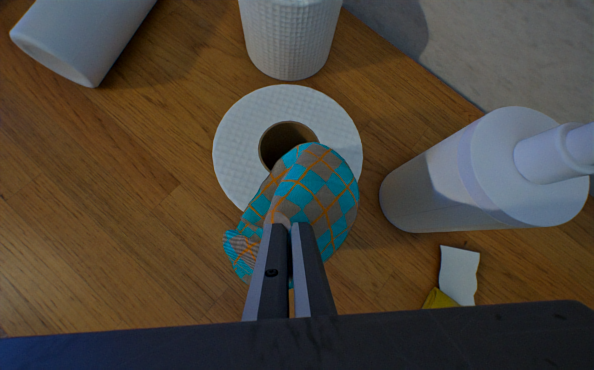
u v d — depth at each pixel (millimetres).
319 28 219
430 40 288
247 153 156
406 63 303
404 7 280
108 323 209
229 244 118
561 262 259
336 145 163
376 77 294
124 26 243
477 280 247
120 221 230
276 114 165
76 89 256
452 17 255
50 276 214
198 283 223
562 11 200
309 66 265
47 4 203
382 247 246
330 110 169
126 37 252
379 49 304
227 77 276
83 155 241
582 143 104
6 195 226
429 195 171
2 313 204
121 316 211
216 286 224
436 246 251
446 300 227
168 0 293
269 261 65
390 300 235
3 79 252
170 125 256
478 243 256
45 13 201
